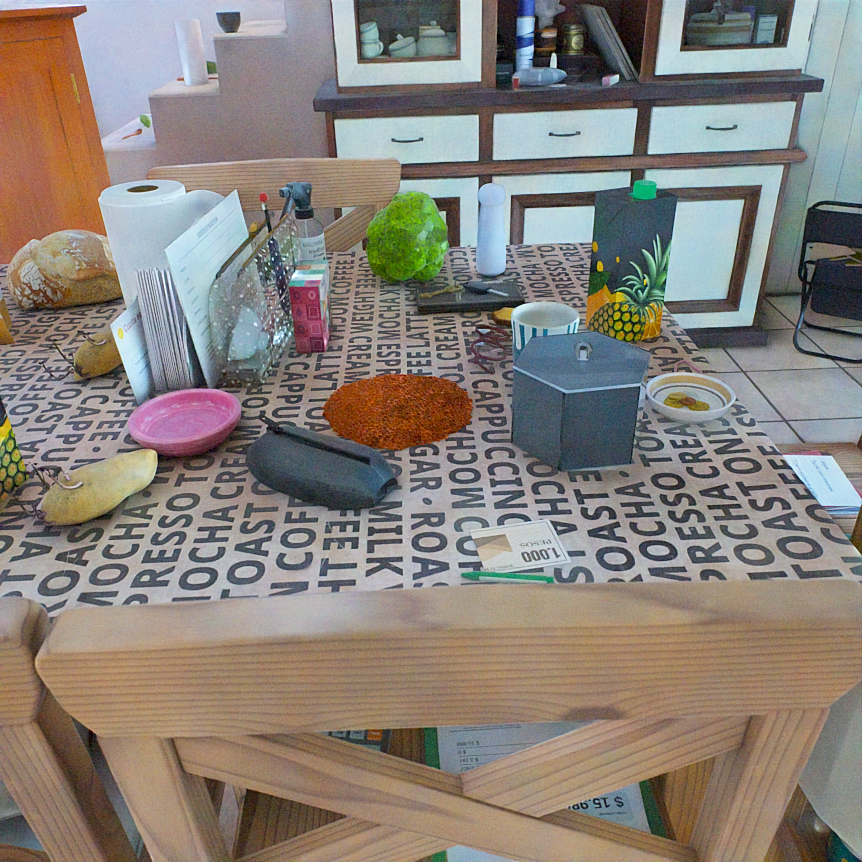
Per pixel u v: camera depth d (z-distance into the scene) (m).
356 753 0.520
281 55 2.769
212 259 1.041
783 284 3.249
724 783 0.546
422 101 2.391
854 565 0.678
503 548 0.714
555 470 0.823
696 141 2.505
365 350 1.094
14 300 1.255
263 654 0.432
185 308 0.946
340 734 0.917
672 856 0.597
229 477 0.830
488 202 1.259
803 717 0.477
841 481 1.322
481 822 0.557
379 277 1.348
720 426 0.888
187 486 0.818
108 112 3.562
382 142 2.477
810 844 1.132
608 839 0.577
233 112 2.859
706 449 0.848
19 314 1.249
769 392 2.561
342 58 2.380
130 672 0.438
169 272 0.923
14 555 0.729
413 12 2.694
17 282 1.236
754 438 0.861
